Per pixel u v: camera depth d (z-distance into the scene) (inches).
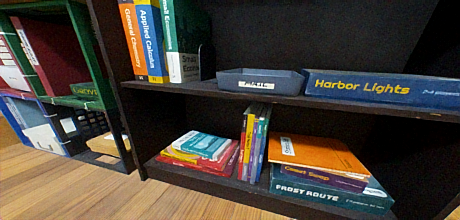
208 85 16.33
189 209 18.23
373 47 17.65
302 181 16.12
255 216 17.74
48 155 26.77
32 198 18.78
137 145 19.70
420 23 15.83
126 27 15.07
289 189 16.51
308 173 16.04
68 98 21.58
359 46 17.96
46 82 20.45
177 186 21.43
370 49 17.80
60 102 20.43
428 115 9.82
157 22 14.45
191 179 19.43
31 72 20.19
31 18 19.47
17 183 20.83
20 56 19.12
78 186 20.76
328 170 15.40
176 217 17.25
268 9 18.96
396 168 16.24
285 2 18.21
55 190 20.00
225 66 23.42
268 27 19.74
